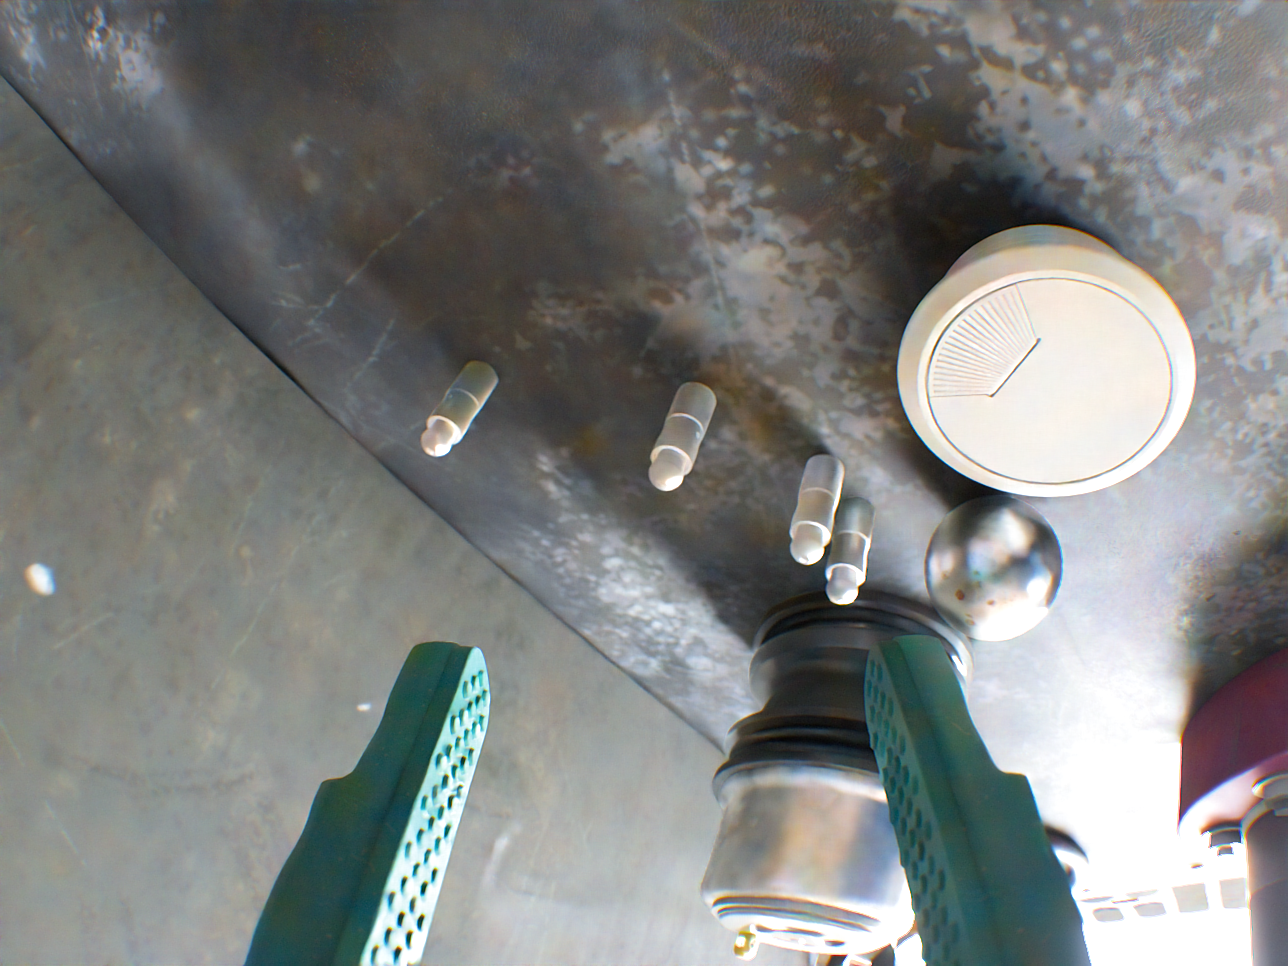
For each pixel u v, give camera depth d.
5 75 0.210
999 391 0.169
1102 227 0.153
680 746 0.395
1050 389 0.163
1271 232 0.131
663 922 0.354
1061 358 0.156
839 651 0.271
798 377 0.219
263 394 0.282
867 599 0.275
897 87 0.149
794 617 0.291
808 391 0.222
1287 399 0.159
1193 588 0.221
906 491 0.237
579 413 0.259
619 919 0.335
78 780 0.192
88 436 0.225
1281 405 0.161
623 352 0.233
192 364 0.262
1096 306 0.144
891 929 0.223
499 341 0.246
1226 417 0.172
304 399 0.295
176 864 0.208
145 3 0.176
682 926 0.361
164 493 0.244
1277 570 0.200
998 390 0.169
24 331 0.210
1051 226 0.158
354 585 0.292
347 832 0.086
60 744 0.191
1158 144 0.132
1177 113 0.124
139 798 0.206
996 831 0.080
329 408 0.302
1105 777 0.330
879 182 0.168
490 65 0.174
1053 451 0.175
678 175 0.184
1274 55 0.106
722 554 0.290
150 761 0.214
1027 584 0.197
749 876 0.226
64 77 0.205
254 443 0.275
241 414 0.273
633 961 0.333
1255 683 0.228
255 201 0.230
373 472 0.310
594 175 0.191
